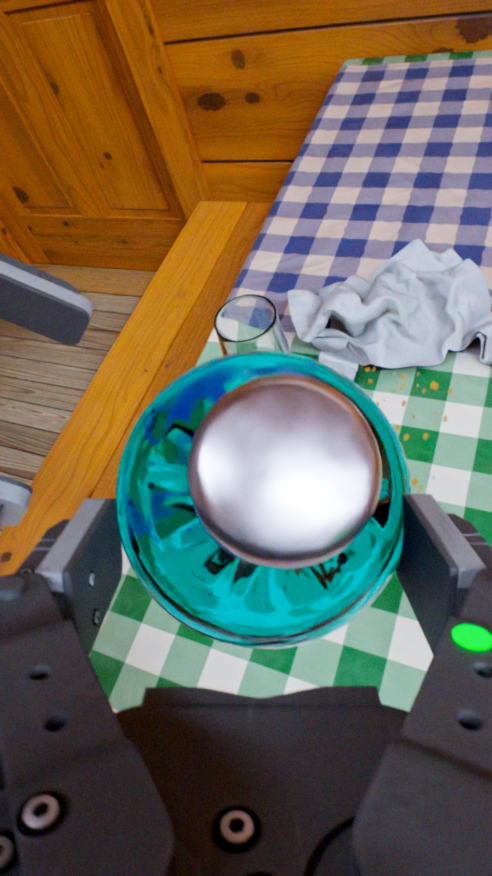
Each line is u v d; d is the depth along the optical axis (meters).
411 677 0.481
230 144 1.340
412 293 0.655
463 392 0.618
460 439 0.589
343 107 0.979
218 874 0.051
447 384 0.628
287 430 0.090
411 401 0.628
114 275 2.085
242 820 0.055
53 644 0.074
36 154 1.750
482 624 0.083
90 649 0.114
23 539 1.008
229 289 1.229
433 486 0.568
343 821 0.055
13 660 0.071
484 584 0.093
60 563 0.106
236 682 0.513
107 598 0.128
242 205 1.382
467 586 0.101
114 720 0.061
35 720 0.061
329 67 1.110
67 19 1.338
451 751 0.056
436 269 0.662
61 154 1.708
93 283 2.090
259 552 0.087
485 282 0.627
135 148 1.598
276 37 1.096
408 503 0.127
